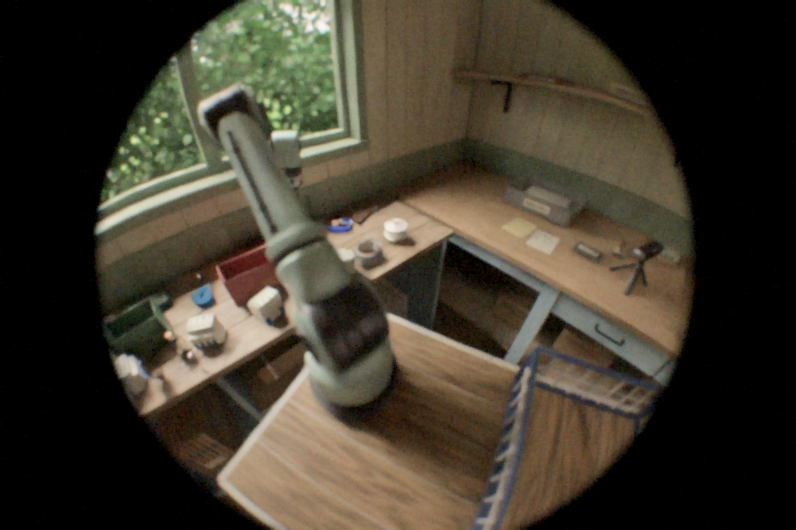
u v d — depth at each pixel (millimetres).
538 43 1120
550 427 429
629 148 1046
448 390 503
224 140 394
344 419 461
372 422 457
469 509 349
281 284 878
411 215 1245
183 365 649
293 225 365
